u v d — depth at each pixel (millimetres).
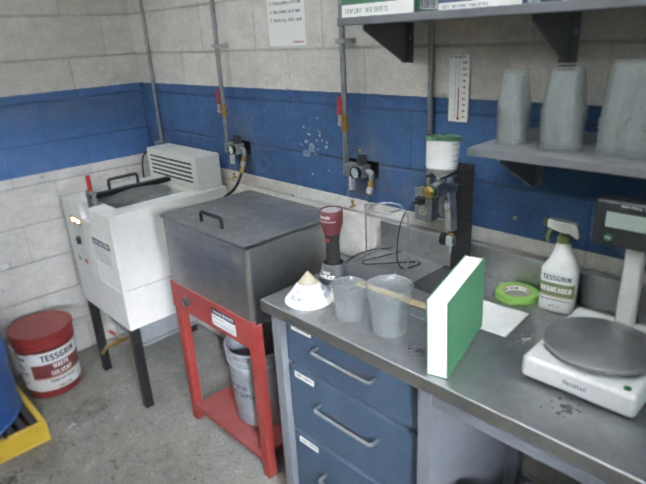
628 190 1414
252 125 2482
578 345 1214
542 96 1504
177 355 3134
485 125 1652
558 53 1377
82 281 2830
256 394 2102
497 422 1155
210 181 2678
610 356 1169
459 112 1693
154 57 2933
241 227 2053
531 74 1509
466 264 1368
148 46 2923
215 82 2594
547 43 1455
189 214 2239
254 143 2510
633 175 1171
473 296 1351
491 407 1165
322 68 2069
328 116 2119
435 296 1229
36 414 2538
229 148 2521
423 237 1907
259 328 1997
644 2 1068
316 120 2173
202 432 2511
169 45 2792
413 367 1317
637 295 1284
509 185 1651
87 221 2526
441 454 1518
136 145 3196
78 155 2980
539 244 1635
